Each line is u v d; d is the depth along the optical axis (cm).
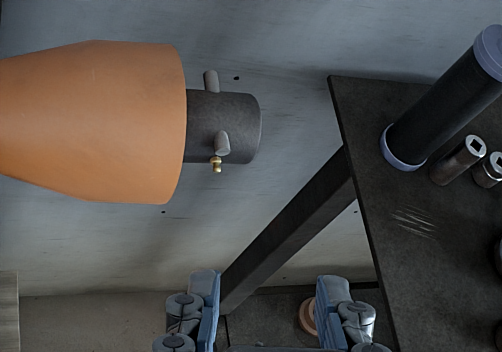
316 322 28.9
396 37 82.1
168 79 47.7
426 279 74.0
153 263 140.0
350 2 74.7
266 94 88.9
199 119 51.5
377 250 73.4
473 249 78.6
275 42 79.1
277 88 88.1
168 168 48.3
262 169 108.8
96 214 113.8
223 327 138.5
